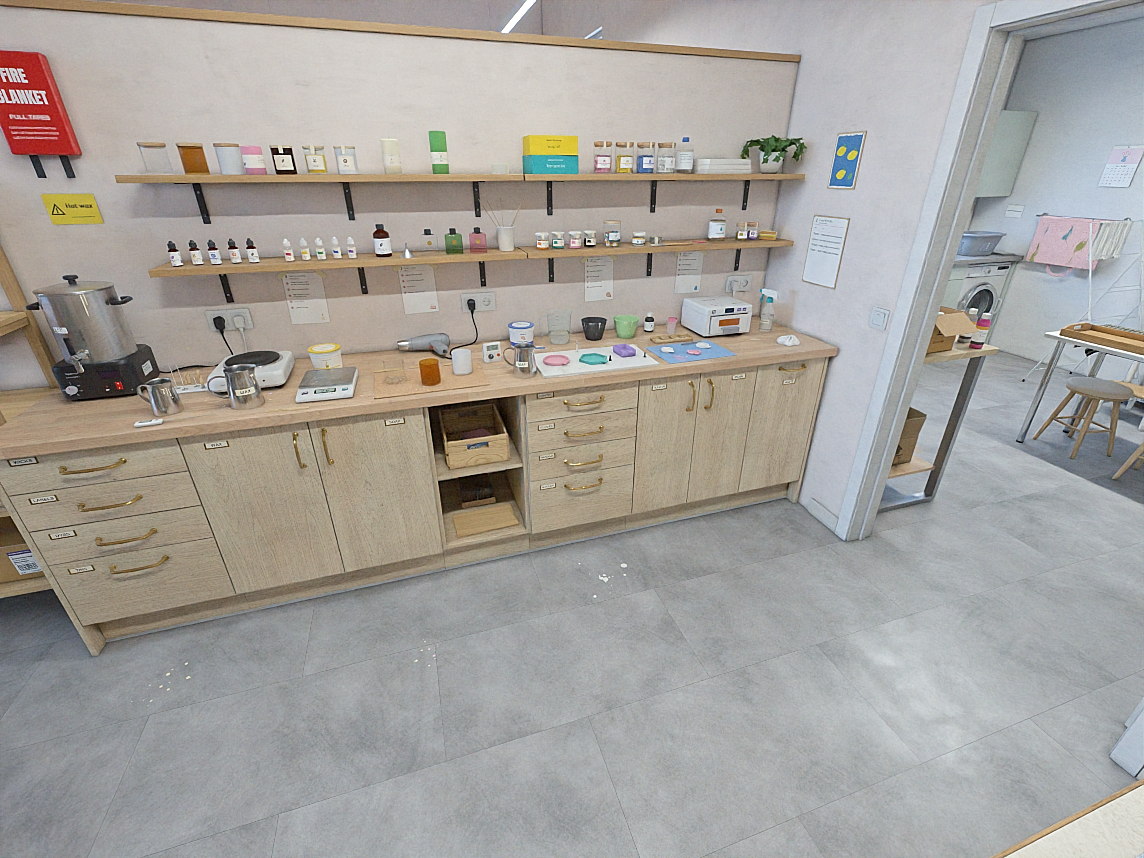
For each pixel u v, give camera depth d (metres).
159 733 1.673
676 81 2.287
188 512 1.827
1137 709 1.654
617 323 2.495
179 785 1.532
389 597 2.206
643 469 2.395
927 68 1.861
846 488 2.497
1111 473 3.110
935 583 2.282
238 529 1.909
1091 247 3.898
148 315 2.035
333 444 1.889
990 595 2.218
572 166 2.127
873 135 2.102
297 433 1.829
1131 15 3.906
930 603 2.177
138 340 2.059
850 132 2.199
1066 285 4.628
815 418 2.631
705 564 2.391
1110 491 2.936
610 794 1.510
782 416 2.531
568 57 2.119
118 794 1.510
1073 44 4.355
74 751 1.622
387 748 1.630
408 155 2.085
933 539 2.554
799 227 2.557
